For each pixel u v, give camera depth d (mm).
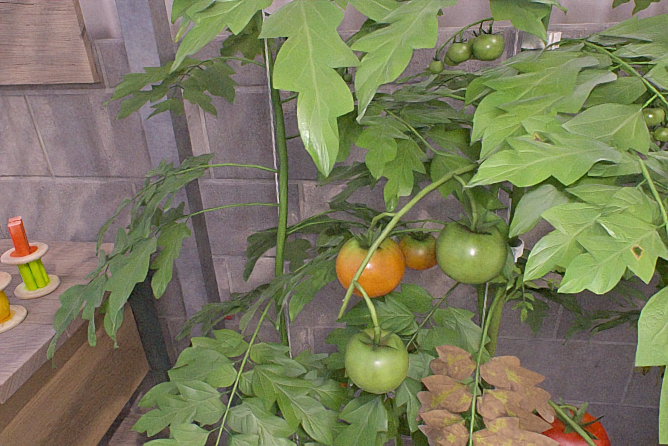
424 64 808
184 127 725
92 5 878
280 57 234
